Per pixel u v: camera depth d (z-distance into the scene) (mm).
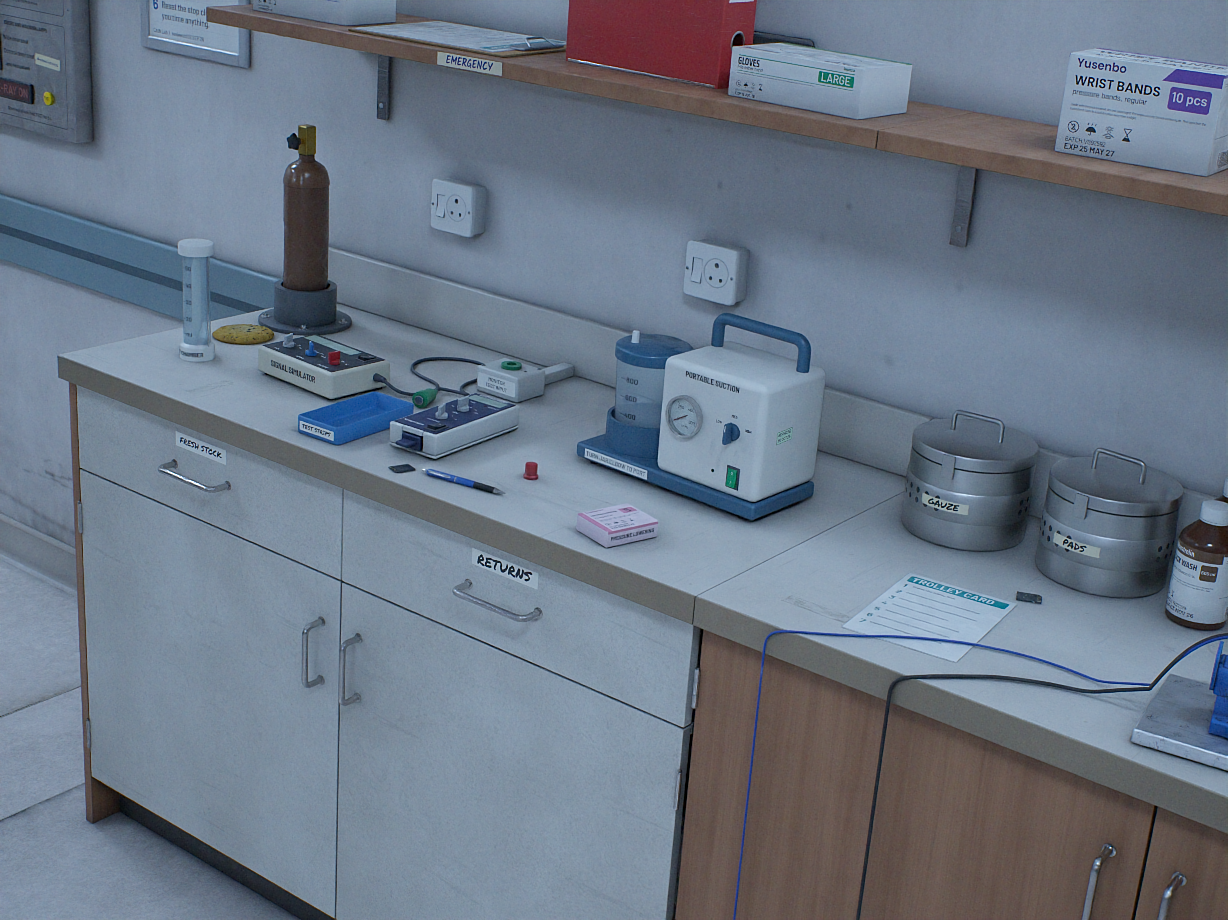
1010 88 2418
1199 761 1875
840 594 2227
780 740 2187
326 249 3134
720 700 2231
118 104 3619
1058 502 2288
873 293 2628
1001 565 2352
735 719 2224
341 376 2781
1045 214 2430
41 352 4001
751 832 2252
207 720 2931
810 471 2498
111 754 3137
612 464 2567
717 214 2767
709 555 2315
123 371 2857
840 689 2111
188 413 2733
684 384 2443
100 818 3244
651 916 2399
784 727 2178
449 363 3020
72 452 2988
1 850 3134
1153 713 1939
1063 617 2208
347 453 2576
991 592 2266
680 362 2444
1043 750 1936
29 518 4195
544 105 2930
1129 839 1919
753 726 2208
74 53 3599
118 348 2969
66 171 3782
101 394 2863
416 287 3185
